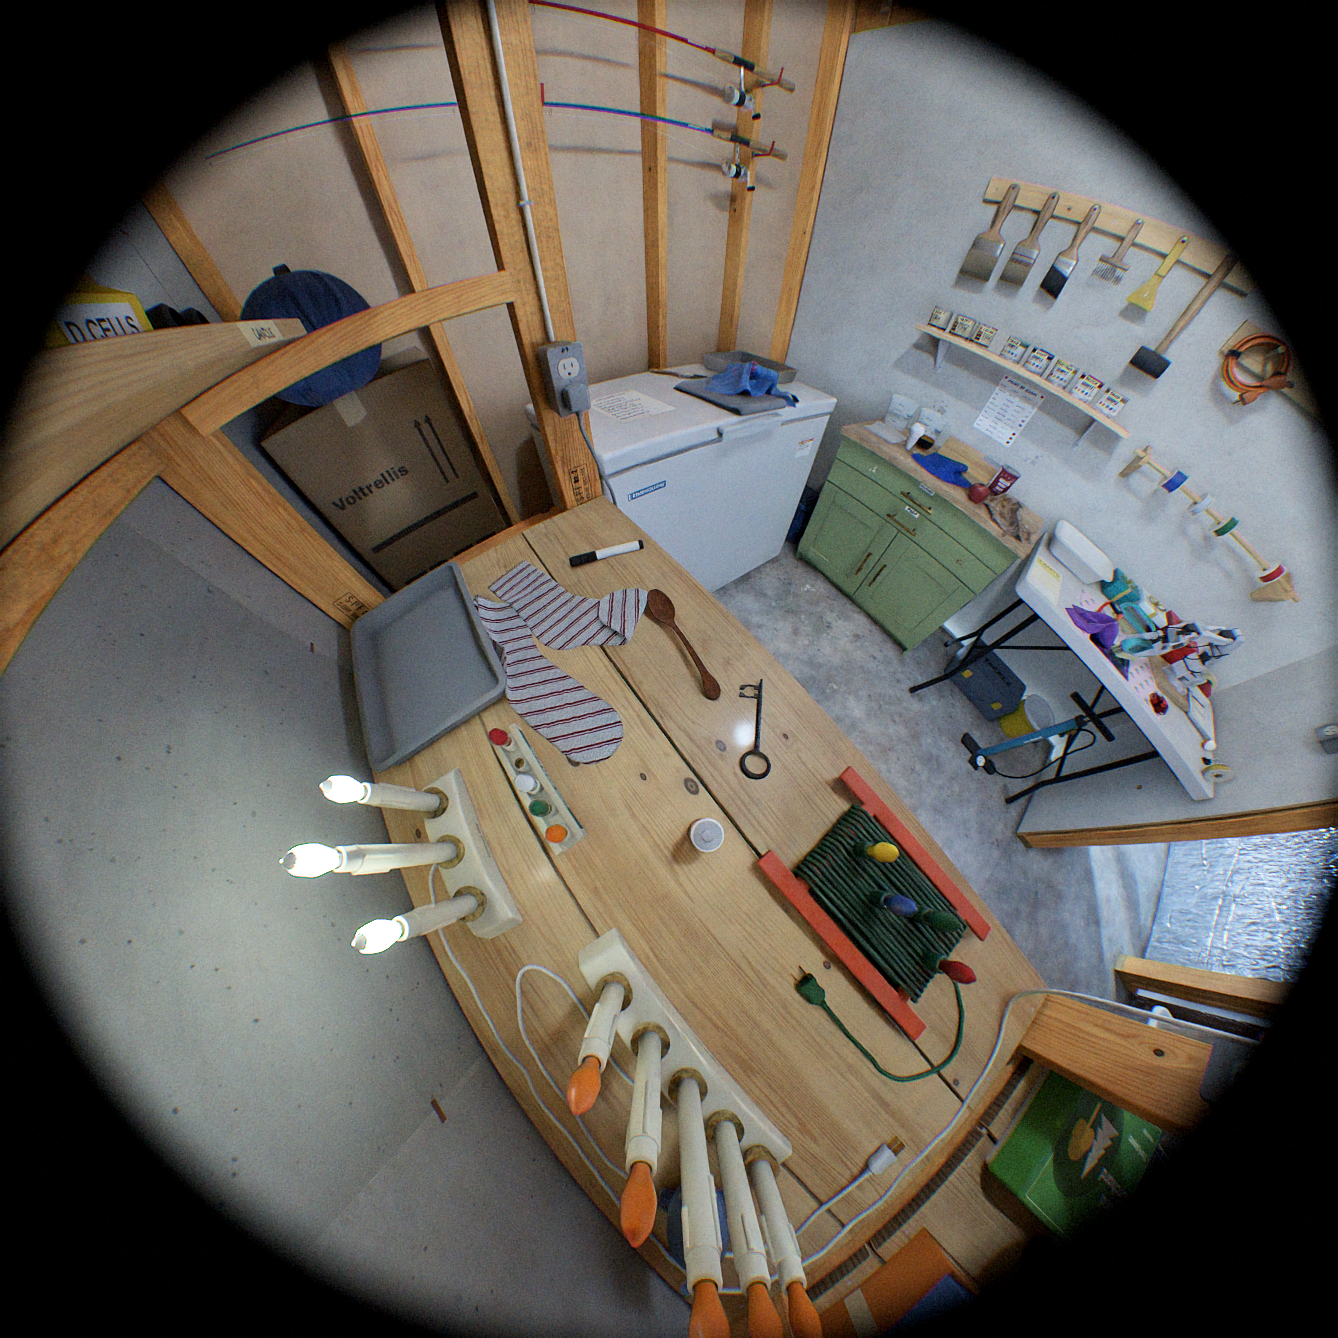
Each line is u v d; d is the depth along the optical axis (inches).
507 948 11.01
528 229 8.69
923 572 42.40
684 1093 6.87
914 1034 8.06
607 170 18.39
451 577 20.26
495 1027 9.24
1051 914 30.81
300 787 9.56
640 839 13.46
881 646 55.49
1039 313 18.59
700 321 40.28
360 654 16.62
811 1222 4.72
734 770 14.89
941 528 36.17
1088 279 12.63
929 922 9.06
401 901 11.17
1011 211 13.39
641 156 18.08
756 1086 8.22
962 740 45.88
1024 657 43.83
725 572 56.43
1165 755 16.89
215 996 3.11
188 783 5.22
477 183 6.67
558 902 12.09
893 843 11.77
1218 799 12.55
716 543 47.49
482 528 31.62
